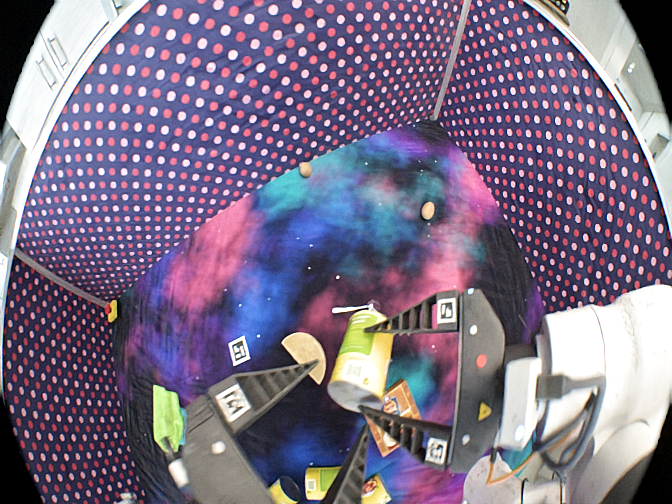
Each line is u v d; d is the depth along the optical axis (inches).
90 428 8.75
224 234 25.84
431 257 24.02
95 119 6.83
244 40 12.41
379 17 15.25
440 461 5.17
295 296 23.04
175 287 23.64
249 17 10.92
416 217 25.76
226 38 11.35
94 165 9.24
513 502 7.56
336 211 26.25
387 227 25.38
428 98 28.29
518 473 13.69
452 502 14.38
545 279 20.02
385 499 13.59
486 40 15.10
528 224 21.31
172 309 22.65
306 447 17.94
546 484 5.81
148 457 15.25
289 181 28.04
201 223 26.16
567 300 16.05
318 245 24.86
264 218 26.31
